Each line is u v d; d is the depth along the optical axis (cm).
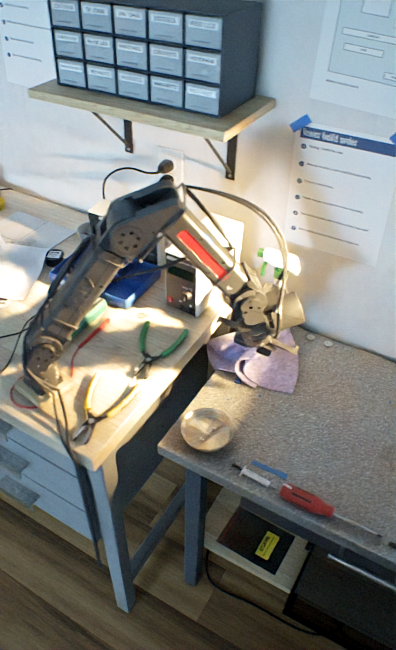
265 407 113.9
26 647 142.9
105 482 104.3
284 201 117.5
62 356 107.4
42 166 150.8
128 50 96.6
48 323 88.1
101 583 157.1
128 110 98.1
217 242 86.6
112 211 80.3
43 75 131.5
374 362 124.5
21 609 150.6
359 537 91.8
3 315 116.6
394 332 122.1
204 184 125.9
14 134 149.2
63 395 99.6
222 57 88.2
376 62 91.6
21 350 108.5
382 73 92.1
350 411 113.3
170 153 125.1
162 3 90.9
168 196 80.8
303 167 110.4
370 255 114.0
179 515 174.6
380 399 115.9
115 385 101.8
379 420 111.5
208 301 118.0
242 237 129.1
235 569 161.1
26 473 120.2
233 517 150.4
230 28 87.0
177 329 114.1
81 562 161.8
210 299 118.6
